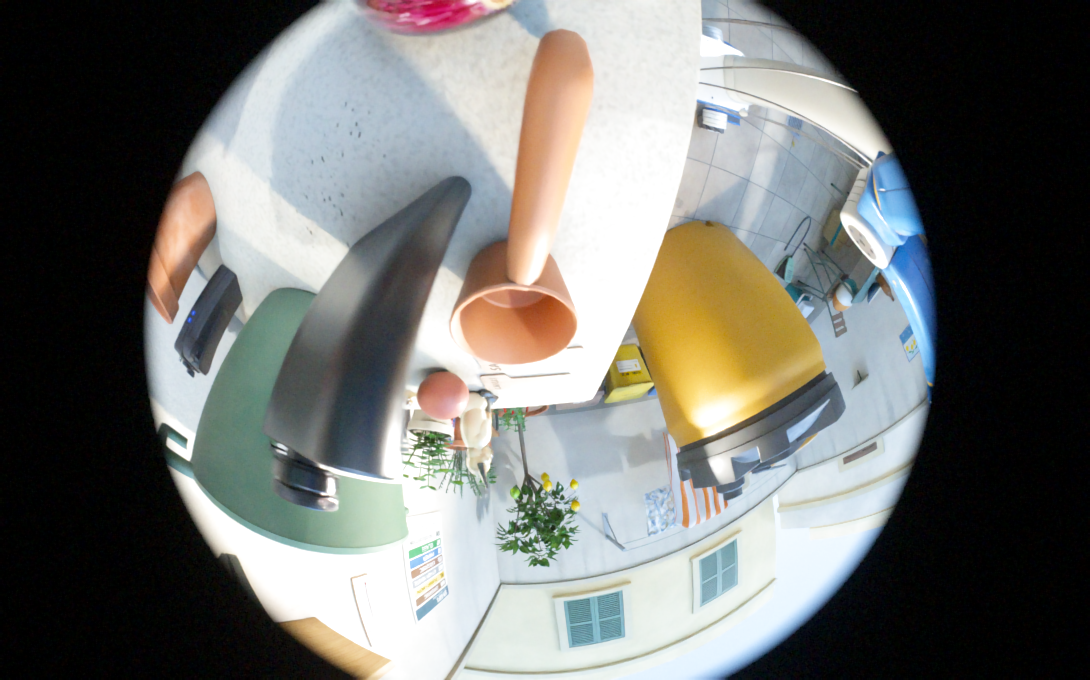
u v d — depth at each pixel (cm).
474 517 104.8
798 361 44.5
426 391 22.7
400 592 25.0
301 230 9.2
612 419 195.5
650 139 8.5
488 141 8.6
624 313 20.6
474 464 25.9
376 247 7.0
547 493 114.7
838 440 69.6
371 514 9.9
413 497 55.9
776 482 120.8
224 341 9.8
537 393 34.5
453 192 8.3
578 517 143.0
